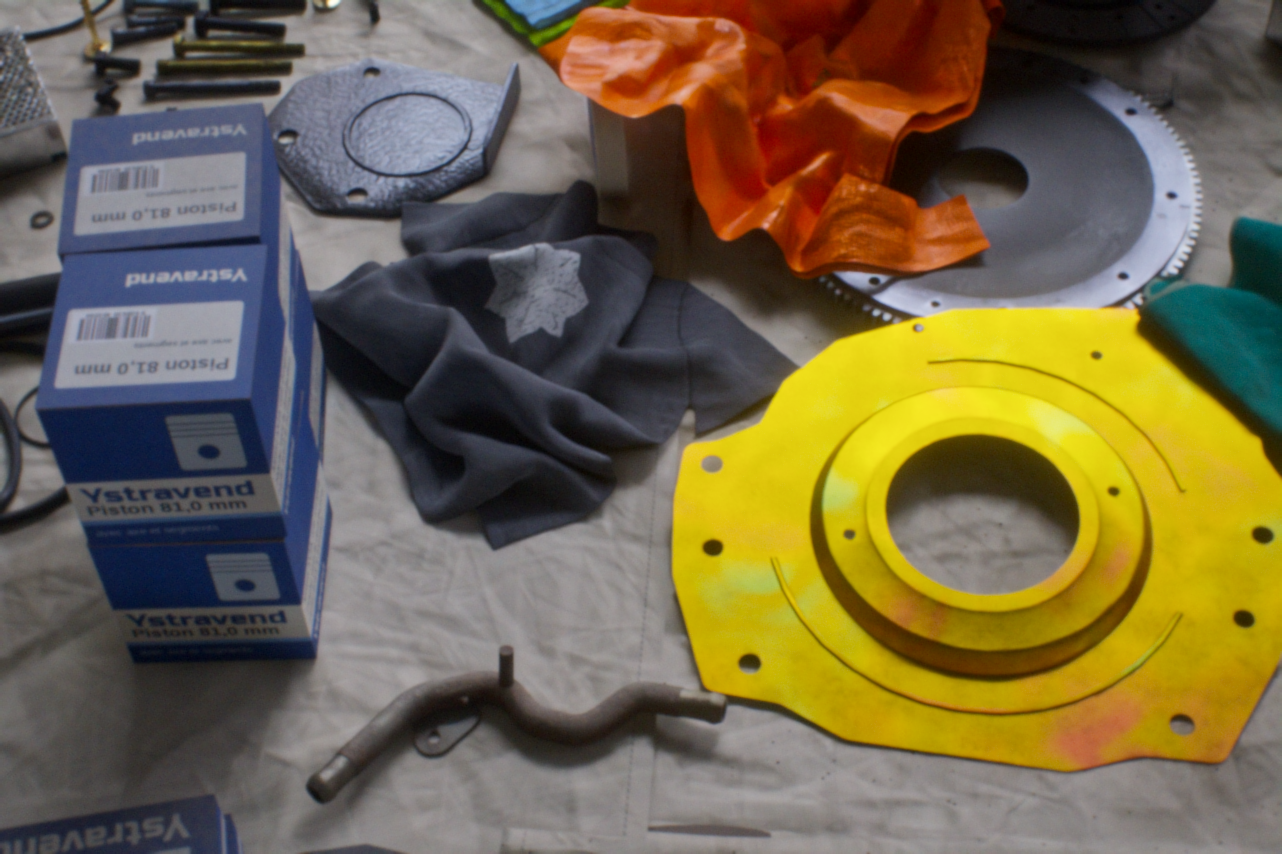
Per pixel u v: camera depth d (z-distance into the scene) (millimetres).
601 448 1249
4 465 1257
